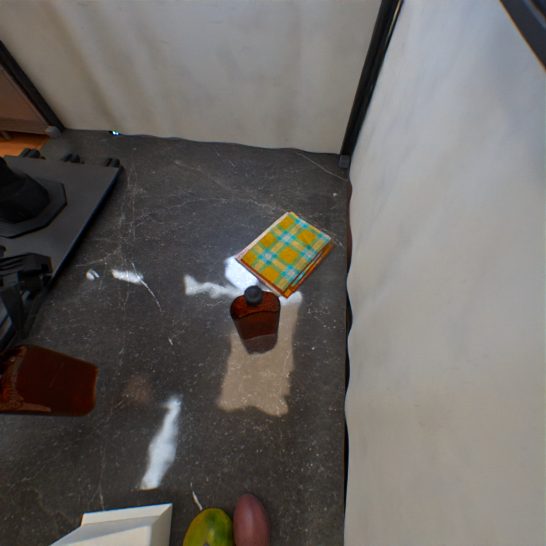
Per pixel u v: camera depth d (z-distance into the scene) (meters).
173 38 0.682
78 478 0.480
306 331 0.609
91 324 0.617
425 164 0.334
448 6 0.349
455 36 0.318
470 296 0.228
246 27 0.639
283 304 0.642
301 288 0.662
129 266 0.693
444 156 0.297
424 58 0.399
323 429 0.515
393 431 0.329
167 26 0.663
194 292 0.657
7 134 2.120
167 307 0.638
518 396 0.168
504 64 0.225
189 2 0.621
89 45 0.730
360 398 0.448
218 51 0.696
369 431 0.406
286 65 0.700
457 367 0.223
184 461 0.490
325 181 0.842
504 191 0.203
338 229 0.750
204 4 0.620
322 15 0.602
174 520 0.452
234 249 0.718
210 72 0.743
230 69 0.728
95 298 0.649
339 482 0.476
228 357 0.581
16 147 2.120
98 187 0.768
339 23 0.609
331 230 0.748
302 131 0.858
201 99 0.811
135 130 0.947
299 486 0.473
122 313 0.630
